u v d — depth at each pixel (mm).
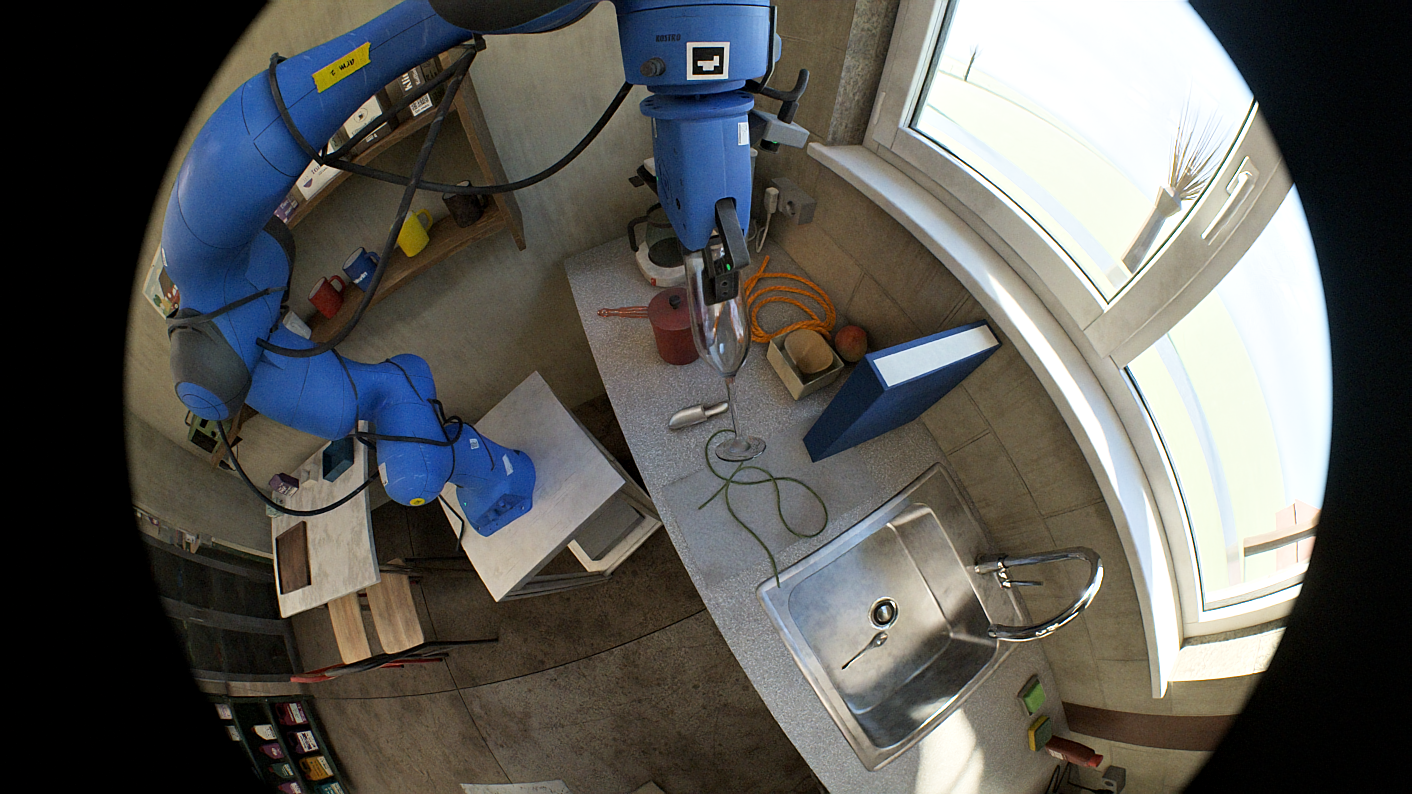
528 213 768
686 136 156
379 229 503
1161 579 189
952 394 608
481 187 192
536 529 621
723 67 123
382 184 427
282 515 563
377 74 73
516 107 506
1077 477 363
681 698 1087
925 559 684
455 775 627
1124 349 293
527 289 977
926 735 390
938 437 691
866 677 596
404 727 691
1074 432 339
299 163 58
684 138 157
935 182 519
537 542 609
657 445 678
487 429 714
